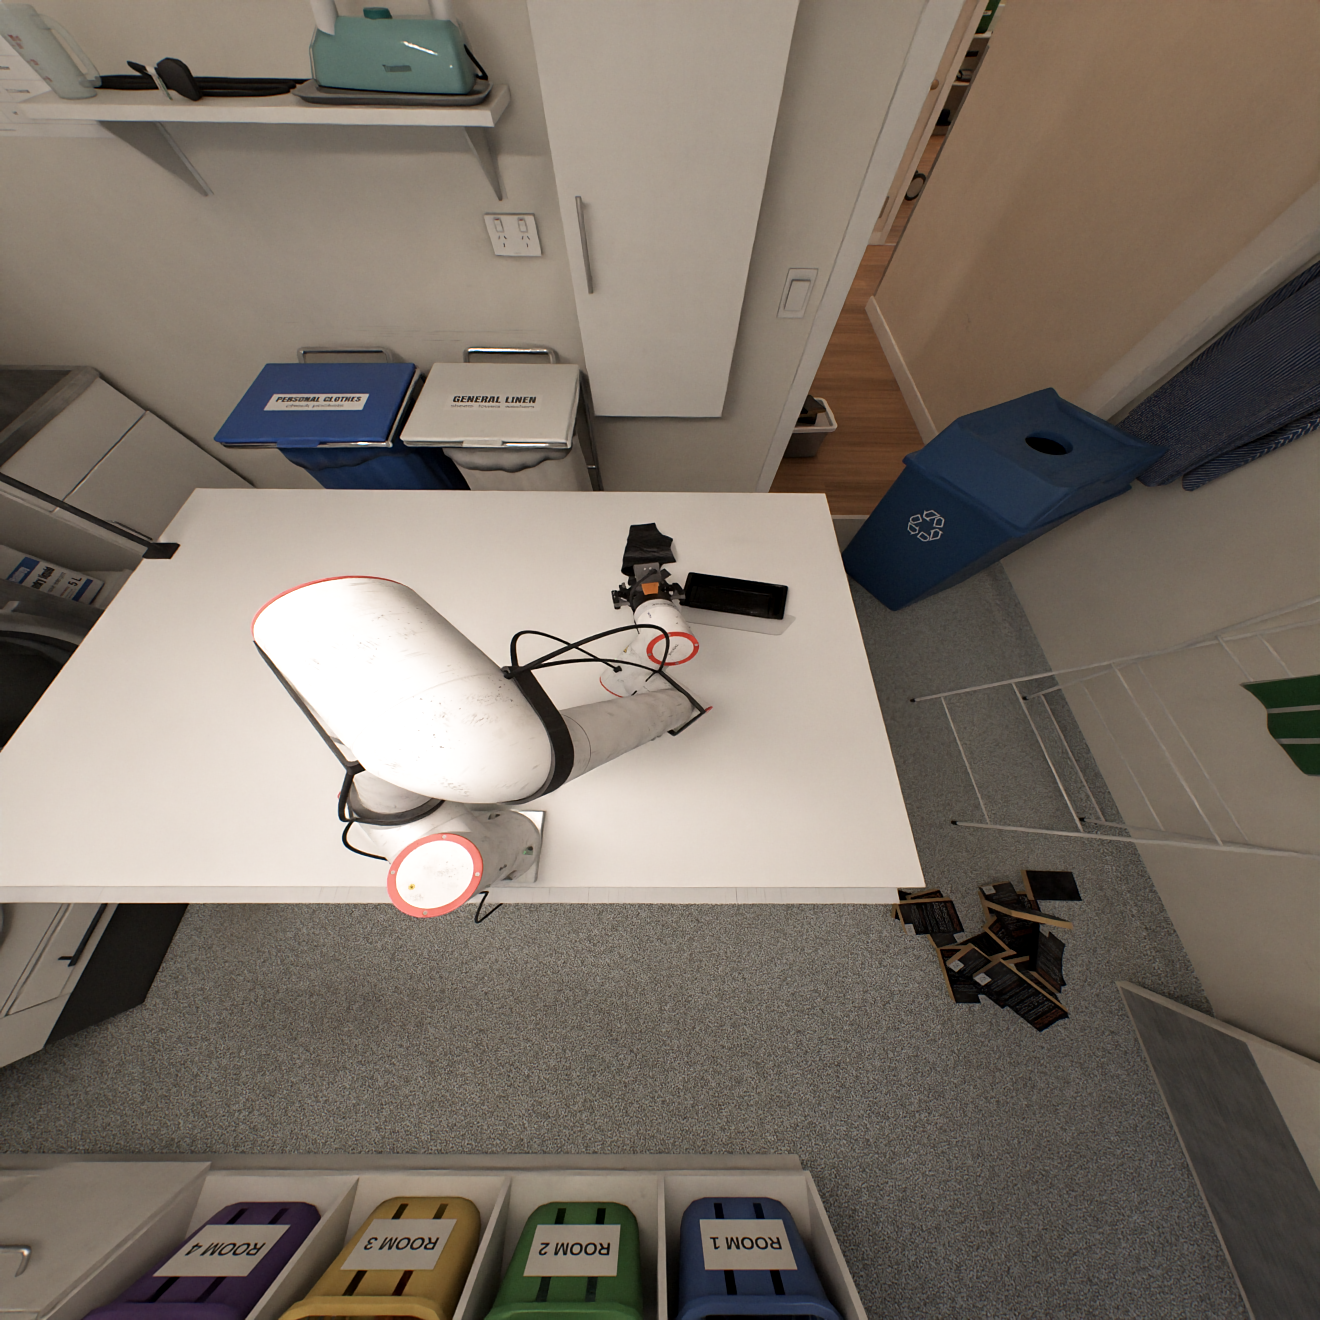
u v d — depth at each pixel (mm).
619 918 1315
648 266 919
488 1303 845
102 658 865
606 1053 1166
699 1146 1084
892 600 1800
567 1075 1145
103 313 1129
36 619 953
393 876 492
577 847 708
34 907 985
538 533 1035
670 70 664
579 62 657
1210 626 1164
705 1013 1209
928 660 1750
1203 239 1190
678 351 1101
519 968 1254
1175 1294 978
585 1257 841
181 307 1113
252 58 726
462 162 847
